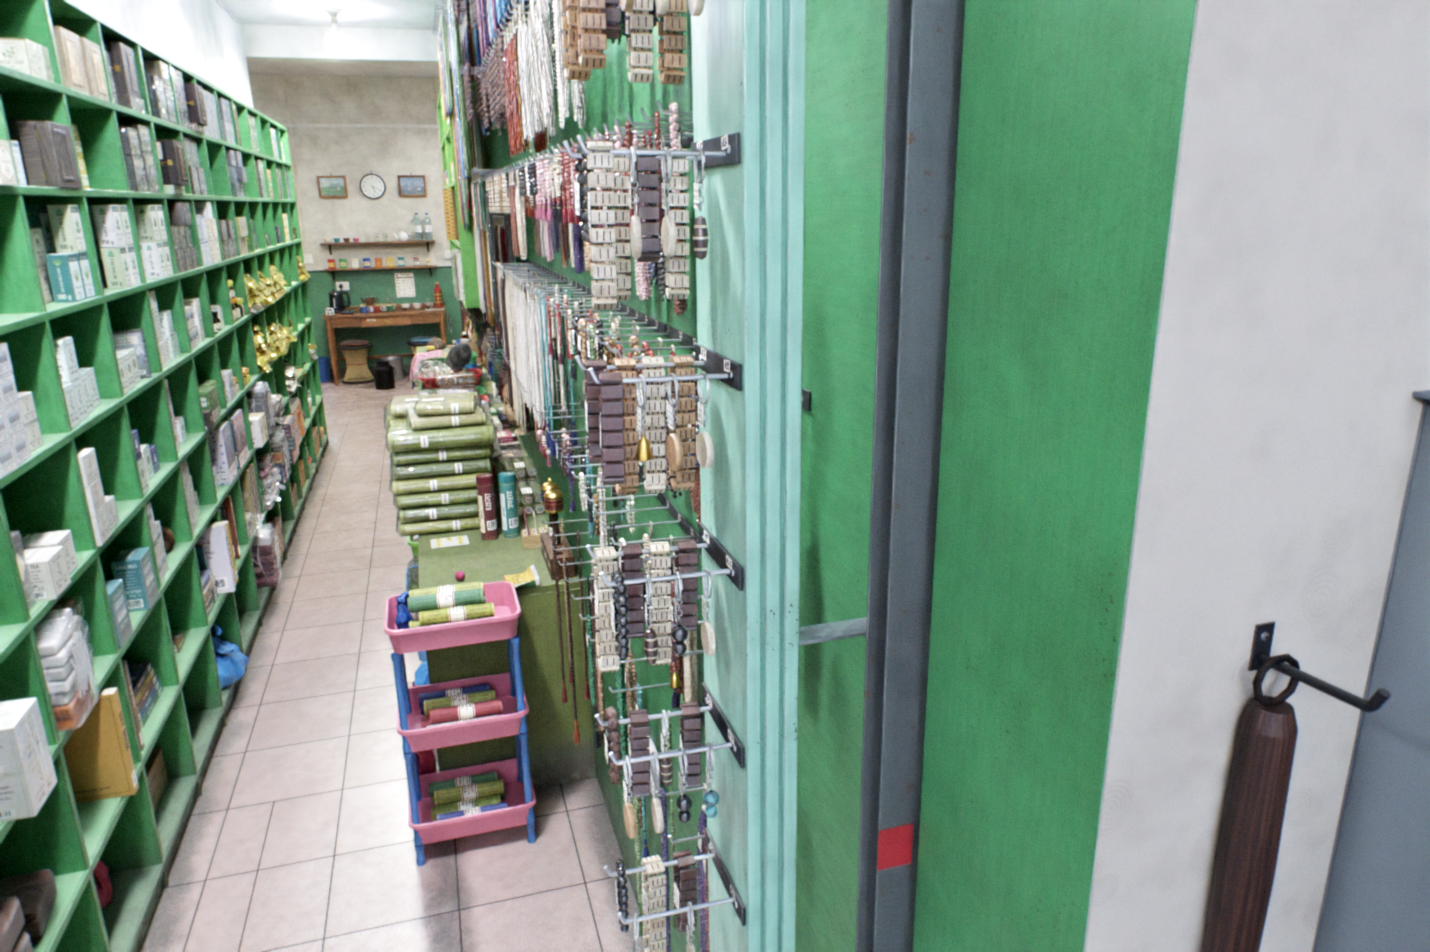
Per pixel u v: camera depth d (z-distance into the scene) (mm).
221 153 4496
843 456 957
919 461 713
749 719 849
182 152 3523
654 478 858
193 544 3246
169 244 3377
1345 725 596
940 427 710
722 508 858
